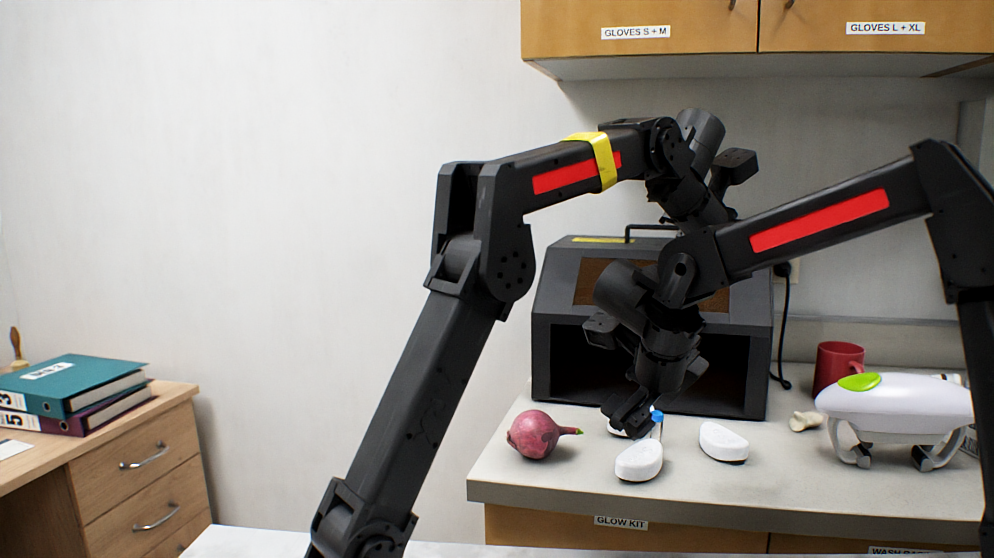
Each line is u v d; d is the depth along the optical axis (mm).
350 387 1617
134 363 1541
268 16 1446
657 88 1287
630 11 964
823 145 1237
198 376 1728
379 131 1446
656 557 673
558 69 1142
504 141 1385
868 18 887
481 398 1537
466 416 1558
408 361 549
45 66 1628
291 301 1601
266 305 1622
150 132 1591
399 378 548
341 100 1451
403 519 537
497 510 911
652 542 866
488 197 524
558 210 1392
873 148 1216
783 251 555
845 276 1282
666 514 815
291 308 1606
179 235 1639
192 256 1644
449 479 1610
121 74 1575
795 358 1324
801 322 1305
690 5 942
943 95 1163
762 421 1035
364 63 1418
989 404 461
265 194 1551
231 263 1619
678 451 938
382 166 1463
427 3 1356
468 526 1629
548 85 1337
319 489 1716
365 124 1450
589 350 1395
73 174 1682
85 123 1635
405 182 1459
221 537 709
